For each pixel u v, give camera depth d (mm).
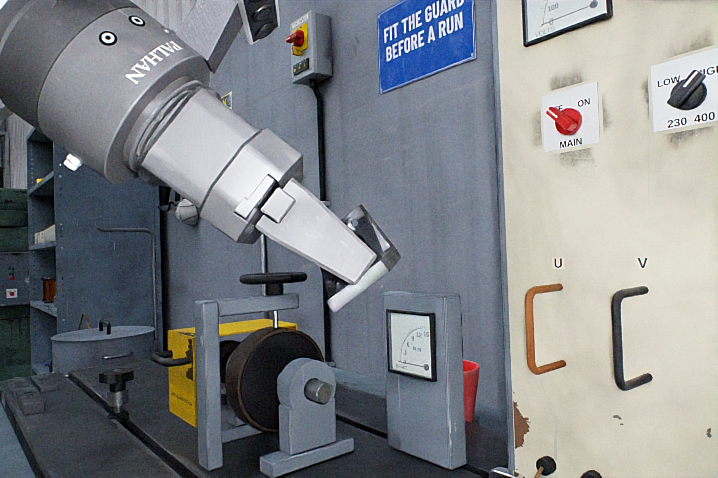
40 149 2897
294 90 1610
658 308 475
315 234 270
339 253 271
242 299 655
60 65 250
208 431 620
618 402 504
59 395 991
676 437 464
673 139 463
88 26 253
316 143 1521
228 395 665
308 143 1553
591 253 522
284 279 661
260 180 243
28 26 248
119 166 285
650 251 479
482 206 1062
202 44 287
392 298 667
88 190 2289
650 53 477
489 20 1042
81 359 1568
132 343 1637
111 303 2330
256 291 1819
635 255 490
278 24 342
